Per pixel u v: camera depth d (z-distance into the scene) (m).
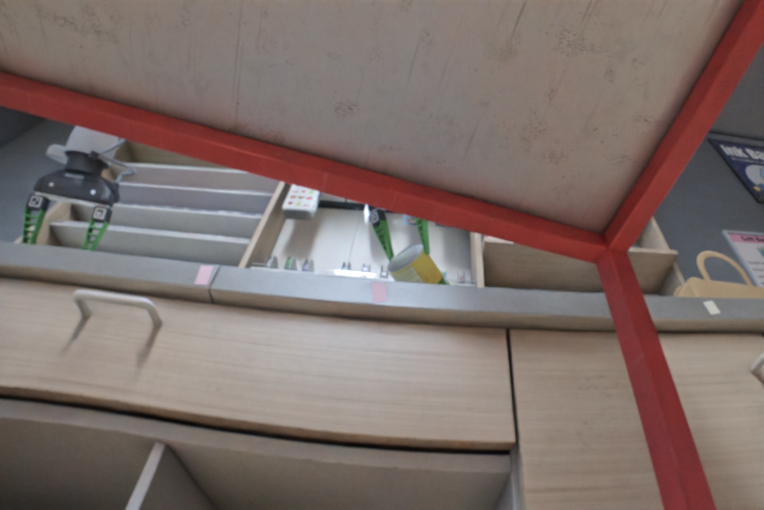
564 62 0.388
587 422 0.445
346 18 0.363
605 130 0.427
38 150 1.847
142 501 0.356
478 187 0.465
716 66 0.370
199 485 0.467
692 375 0.498
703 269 0.926
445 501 0.467
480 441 0.422
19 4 0.339
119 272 0.499
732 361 0.517
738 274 1.677
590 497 0.384
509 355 0.518
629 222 0.462
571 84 0.400
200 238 1.344
